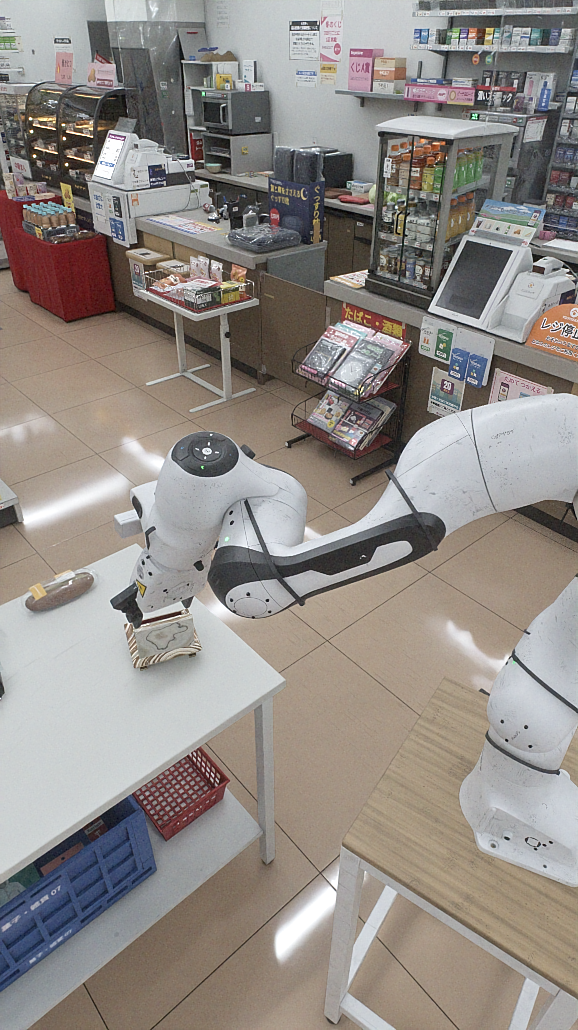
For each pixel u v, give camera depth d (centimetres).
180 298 377.1
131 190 454.2
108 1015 150.4
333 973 133.5
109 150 465.9
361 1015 139.5
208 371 442.9
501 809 99.2
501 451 61.4
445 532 65.5
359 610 258.2
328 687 227.3
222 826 168.2
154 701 130.1
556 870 99.6
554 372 263.9
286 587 67.3
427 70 484.7
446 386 311.5
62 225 496.5
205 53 641.9
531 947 91.9
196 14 627.6
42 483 329.7
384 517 64.4
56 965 142.7
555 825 97.7
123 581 158.8
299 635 247.0
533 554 287.4
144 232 460.3
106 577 159.9
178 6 613.7
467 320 287.3
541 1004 152.9
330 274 556.1
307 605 260.2
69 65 512.5
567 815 98.5
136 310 521.6
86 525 301.6
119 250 498.0
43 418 386.0
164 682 133.9
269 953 160.9
